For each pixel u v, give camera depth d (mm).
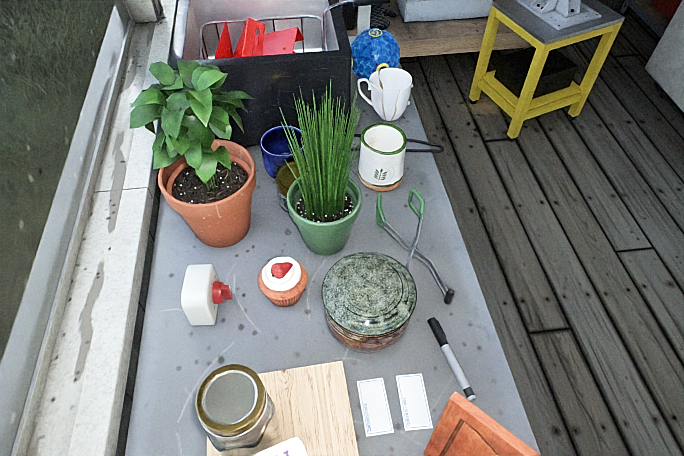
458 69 2464
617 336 1556
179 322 770
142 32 1213
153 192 918
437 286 810
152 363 728
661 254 1753
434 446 603
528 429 669
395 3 2384
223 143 826
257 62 864
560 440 1364
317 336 754
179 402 692
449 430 541
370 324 639
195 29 1034
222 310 783
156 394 700
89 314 727
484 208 1891
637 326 1580
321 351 739
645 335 1560
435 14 2246
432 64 2492
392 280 671
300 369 702
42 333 677
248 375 541
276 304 784
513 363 1502
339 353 737
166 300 795
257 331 760
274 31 1070
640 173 2006
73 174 818
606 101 2299
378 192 941
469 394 687
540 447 1353
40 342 670
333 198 779
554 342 1545
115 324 717
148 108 674
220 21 1039
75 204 814
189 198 786
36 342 660
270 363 728
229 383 537
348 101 954
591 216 1865
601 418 1401
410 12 2238
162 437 663
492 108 2271
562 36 1775
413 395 697
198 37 1061
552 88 2076
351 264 689
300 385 687
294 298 771
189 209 742
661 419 1399
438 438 577
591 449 1350
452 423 523
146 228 855
